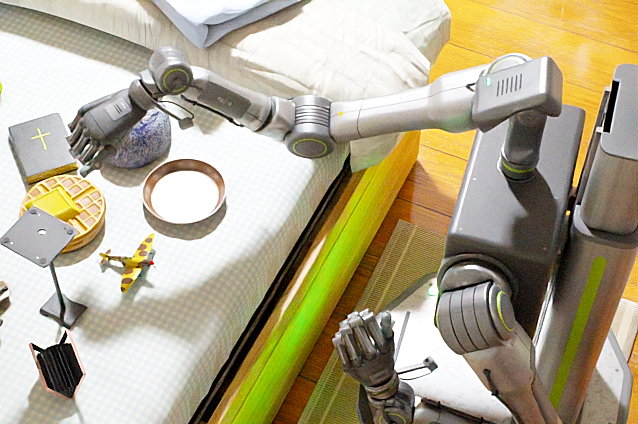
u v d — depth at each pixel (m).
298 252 2.733
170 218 2.549
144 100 2.314
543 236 2.031
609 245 2.024
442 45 2.952
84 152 2.338
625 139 1.899
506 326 1.993
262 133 2.456
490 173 2.112
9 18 2.917
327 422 2.855
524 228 2.041
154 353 2.360
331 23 2.746
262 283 2.569
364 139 2.634
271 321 2.589
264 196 2.597
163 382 2.327
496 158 2.133
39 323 2.396
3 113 2.731
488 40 3.635
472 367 2.055
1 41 2.872
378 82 2.645
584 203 2.013
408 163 3.253
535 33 3.654
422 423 2.245
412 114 2.388
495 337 1.982
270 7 2.732
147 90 2.315
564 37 3.645
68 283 2.456
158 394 2.312
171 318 2.410
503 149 2.086
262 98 2.427
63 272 2.472
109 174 2.627
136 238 2.526
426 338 2.693
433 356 2.666
